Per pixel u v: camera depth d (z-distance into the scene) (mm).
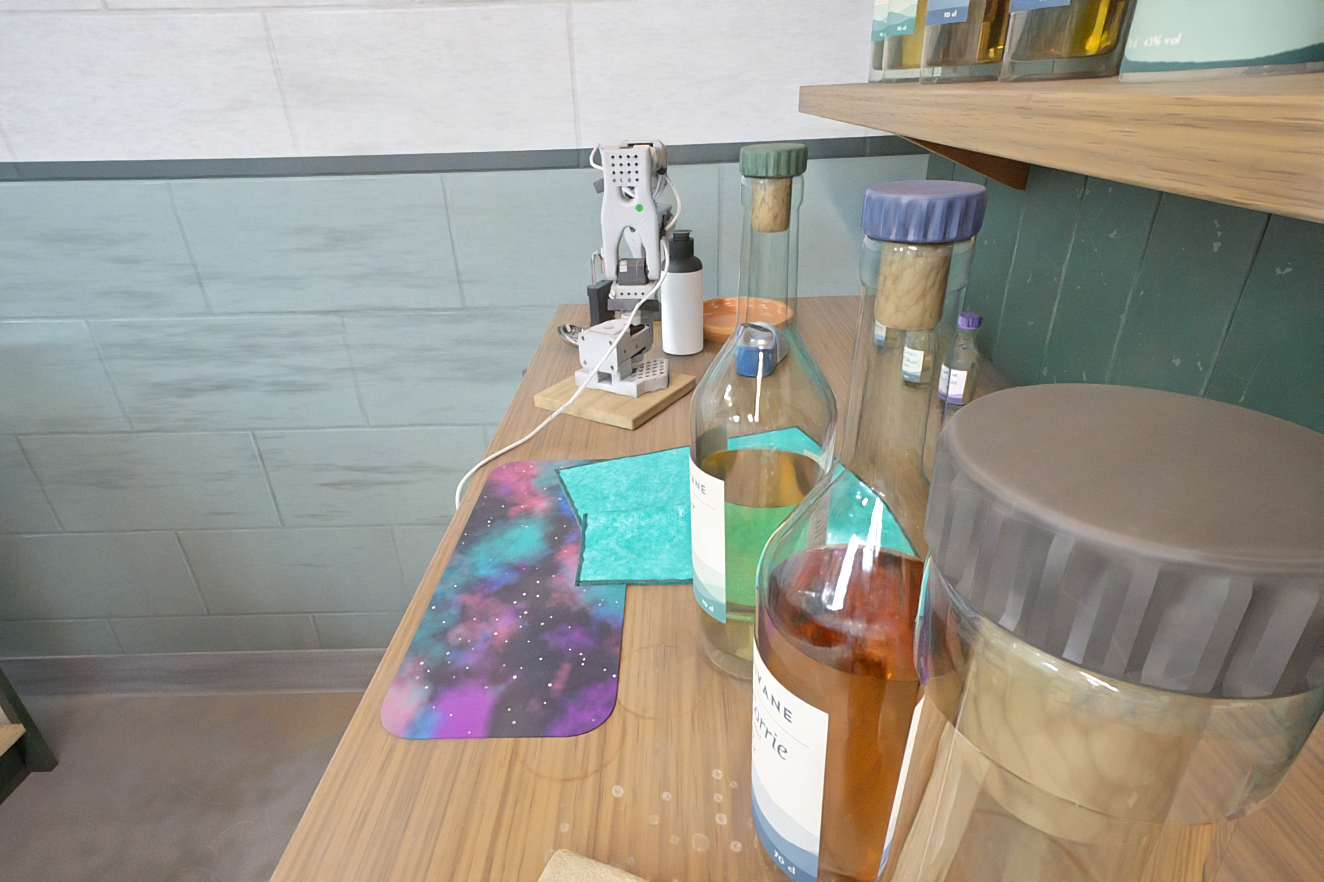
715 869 328
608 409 759
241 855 1328
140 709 1655
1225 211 511
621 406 765
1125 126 282
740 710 408
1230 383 508
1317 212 201
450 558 549
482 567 537
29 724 1467
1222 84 289
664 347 952
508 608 494
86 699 1691
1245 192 225
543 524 587
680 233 881
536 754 387
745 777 370
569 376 892
